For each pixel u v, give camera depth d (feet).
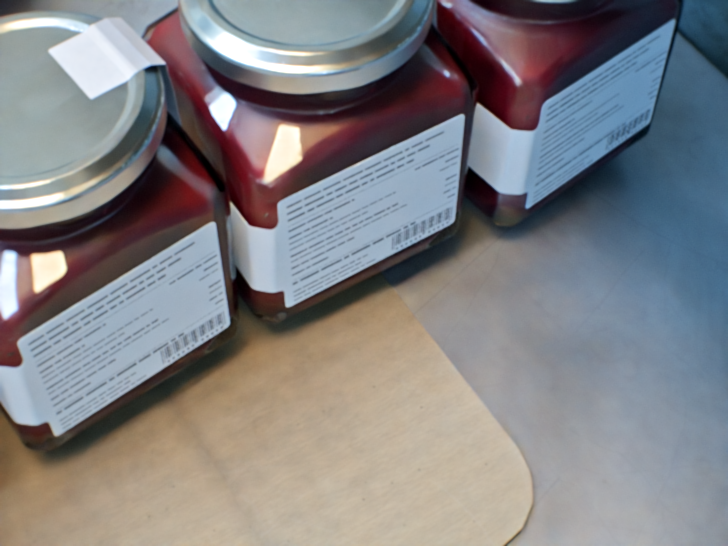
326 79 0.993
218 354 1.210
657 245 1.317
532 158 1.194
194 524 1.103
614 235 1.323
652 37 1.198
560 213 1.338
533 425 1.184
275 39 1.000
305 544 1.095
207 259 1.055
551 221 1.331
